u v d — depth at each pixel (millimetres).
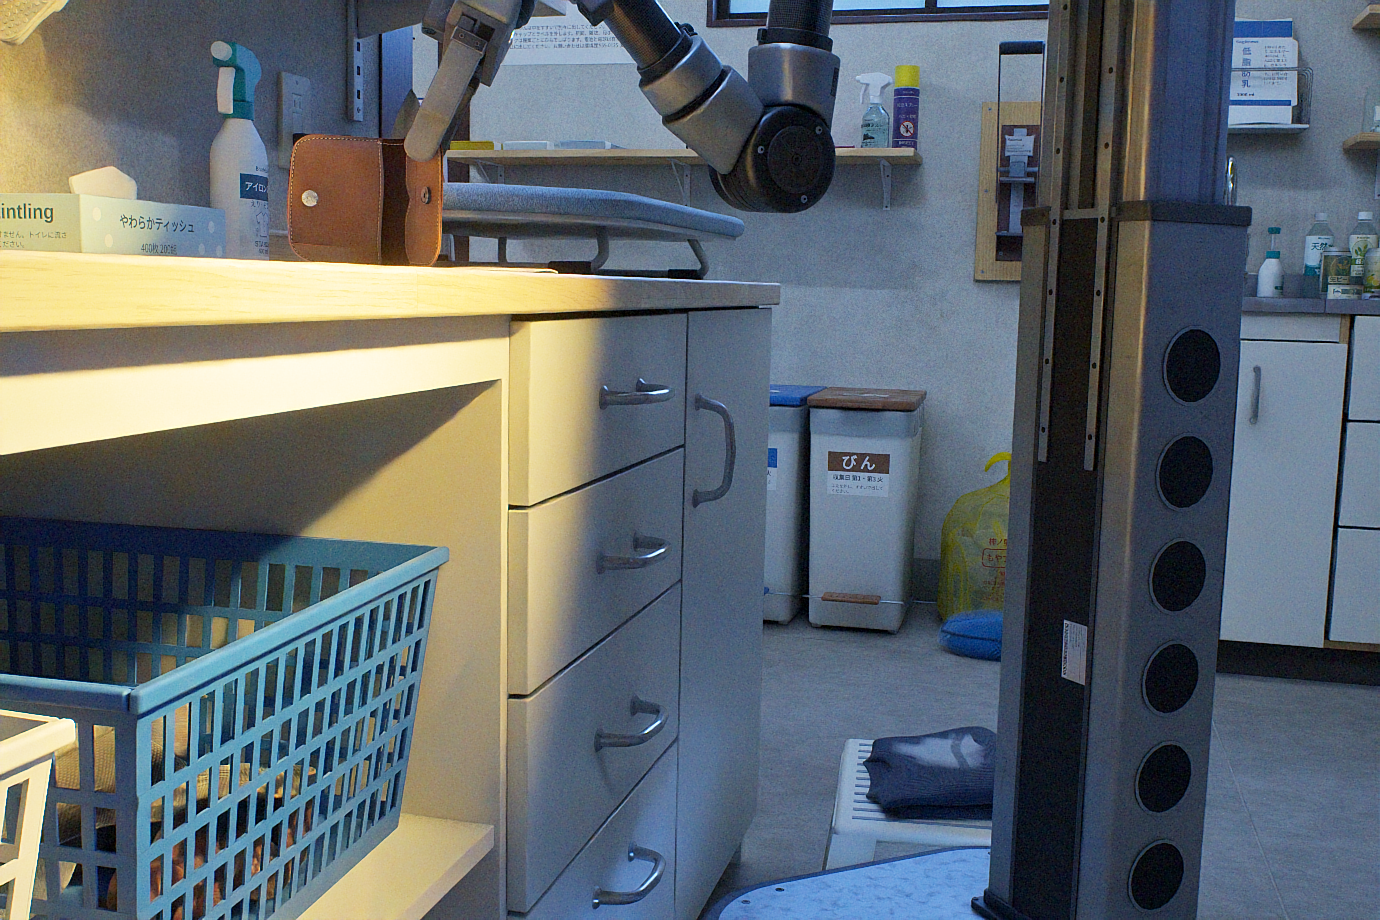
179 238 1281
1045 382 1176
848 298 3663
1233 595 2959
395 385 849
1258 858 2038
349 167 1131
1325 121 3310
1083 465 1140
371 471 1053
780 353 3728
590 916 1236
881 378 3664
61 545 1112
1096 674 1134
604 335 1187
